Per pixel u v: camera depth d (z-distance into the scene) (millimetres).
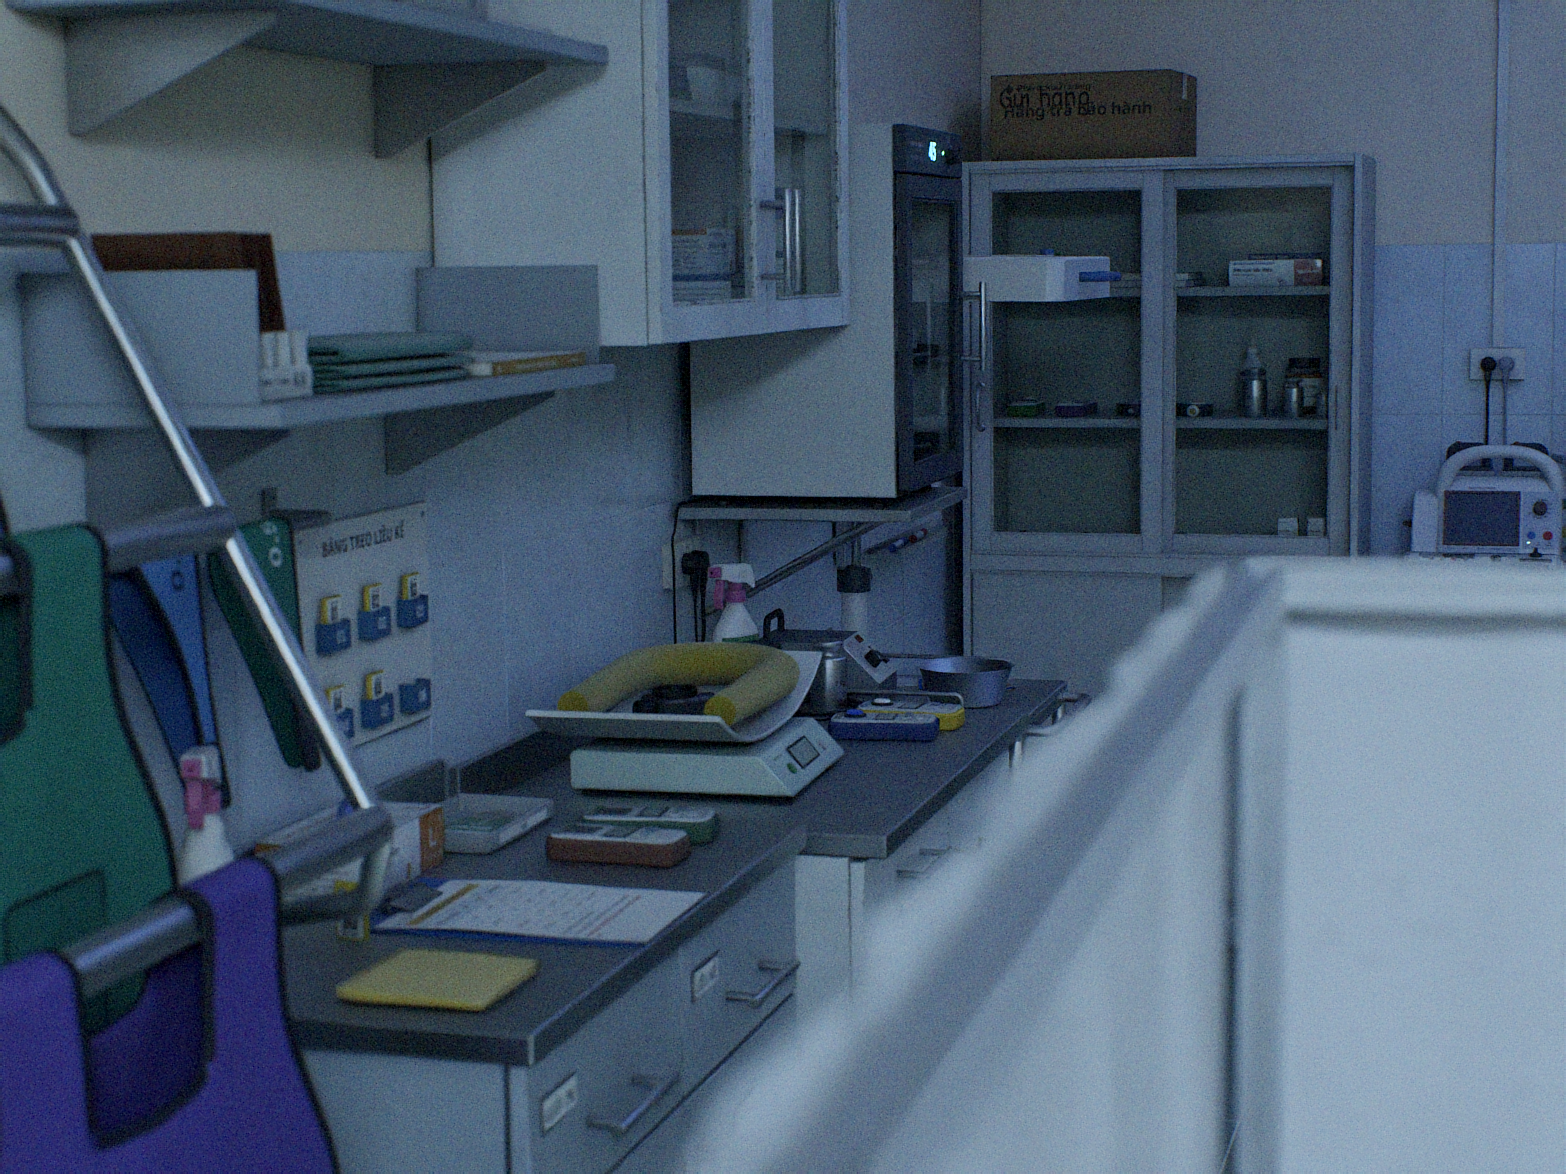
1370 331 6008
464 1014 2363
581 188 3173
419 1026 2330
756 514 4121
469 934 2633
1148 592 5902
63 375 2364
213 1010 1920
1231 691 988
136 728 2583
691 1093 2787
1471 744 1254
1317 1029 1285
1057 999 831
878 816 3273
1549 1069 1254
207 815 2440
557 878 2881
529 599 3577
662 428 4100
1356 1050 1284
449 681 3321
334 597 2951
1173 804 1095
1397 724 1262
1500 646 1242
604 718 3275
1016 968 546
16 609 1988
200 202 2686
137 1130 1819
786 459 4107
